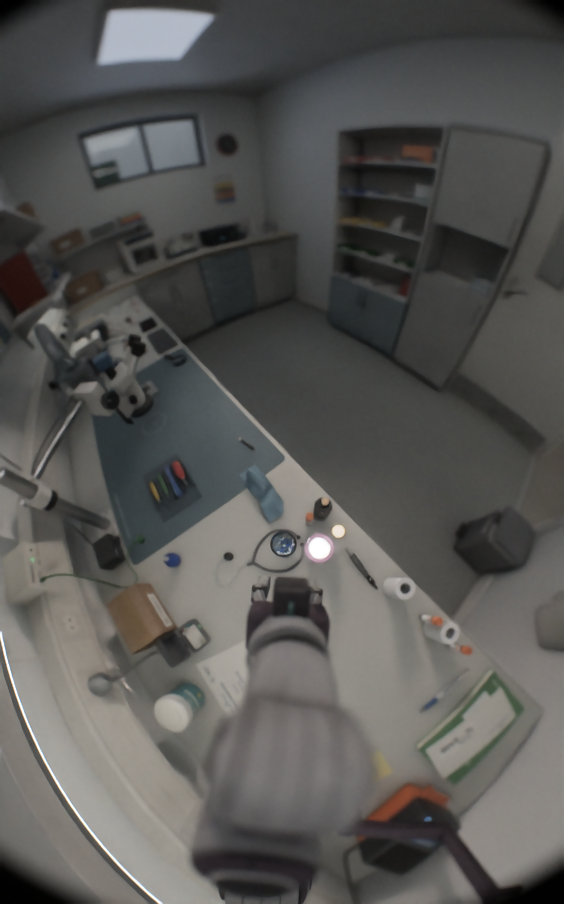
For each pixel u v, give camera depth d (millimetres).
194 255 1723
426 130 559
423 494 1277
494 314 1115
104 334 1092
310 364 2001
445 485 1294
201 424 694
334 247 1641
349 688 305
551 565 539
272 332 2354
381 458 1439
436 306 1301
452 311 1228
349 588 426
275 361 2049
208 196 1683
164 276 1682
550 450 1346
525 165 343
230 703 293
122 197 1228
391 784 153
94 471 617
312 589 191
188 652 338
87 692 169
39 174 617
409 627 363
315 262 2223
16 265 428
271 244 2069
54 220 986
